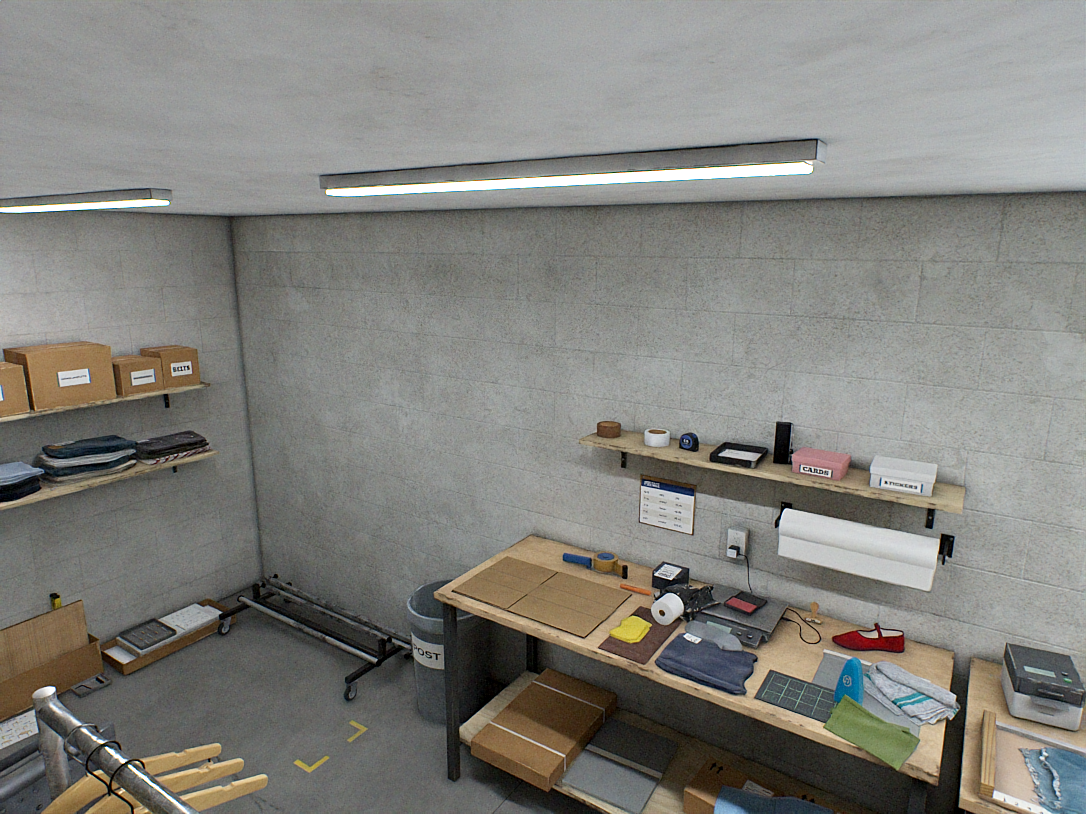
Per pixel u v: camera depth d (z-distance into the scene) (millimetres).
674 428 2832
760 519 2701
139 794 946
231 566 4526
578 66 666
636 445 2733
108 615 3905
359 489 4004
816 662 2327
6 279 3305
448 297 3369
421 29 556
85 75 717
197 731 3273
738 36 568
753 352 2596
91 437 3711
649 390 2863
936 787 2518
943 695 2070
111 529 3859
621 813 2569
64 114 934
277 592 4282
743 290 2574
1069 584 2179
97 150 1291
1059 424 2118
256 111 903
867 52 611
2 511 3411
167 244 3918
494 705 3169
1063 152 1221
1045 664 2088
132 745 3178
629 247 2795
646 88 756
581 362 3020
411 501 3780
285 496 4421
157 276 3894
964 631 2371
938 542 2247
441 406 3527
